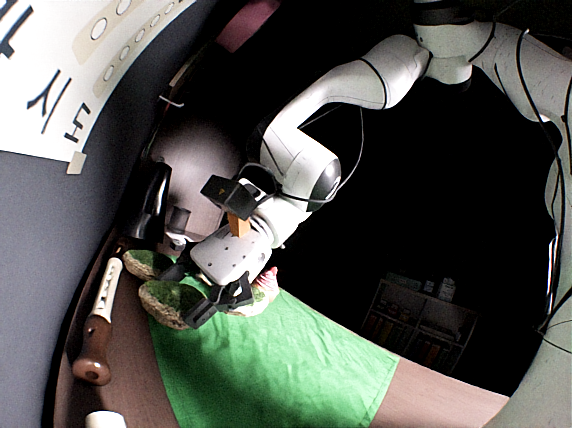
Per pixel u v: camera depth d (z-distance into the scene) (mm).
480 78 786
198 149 736
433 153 2139
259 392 127
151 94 238
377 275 3735
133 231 359
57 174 59
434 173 2580
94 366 54
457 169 2124
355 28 1016
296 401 126
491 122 1071
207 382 117
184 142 684
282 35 1314
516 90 87
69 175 78
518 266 1782
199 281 331
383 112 1918
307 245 5766
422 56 201
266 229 282
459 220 3059
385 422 100
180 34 154
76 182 94
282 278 2141
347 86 255
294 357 204
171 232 607
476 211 2791
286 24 1171
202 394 101
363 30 1006
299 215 322
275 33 1304
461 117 1304
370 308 1291
